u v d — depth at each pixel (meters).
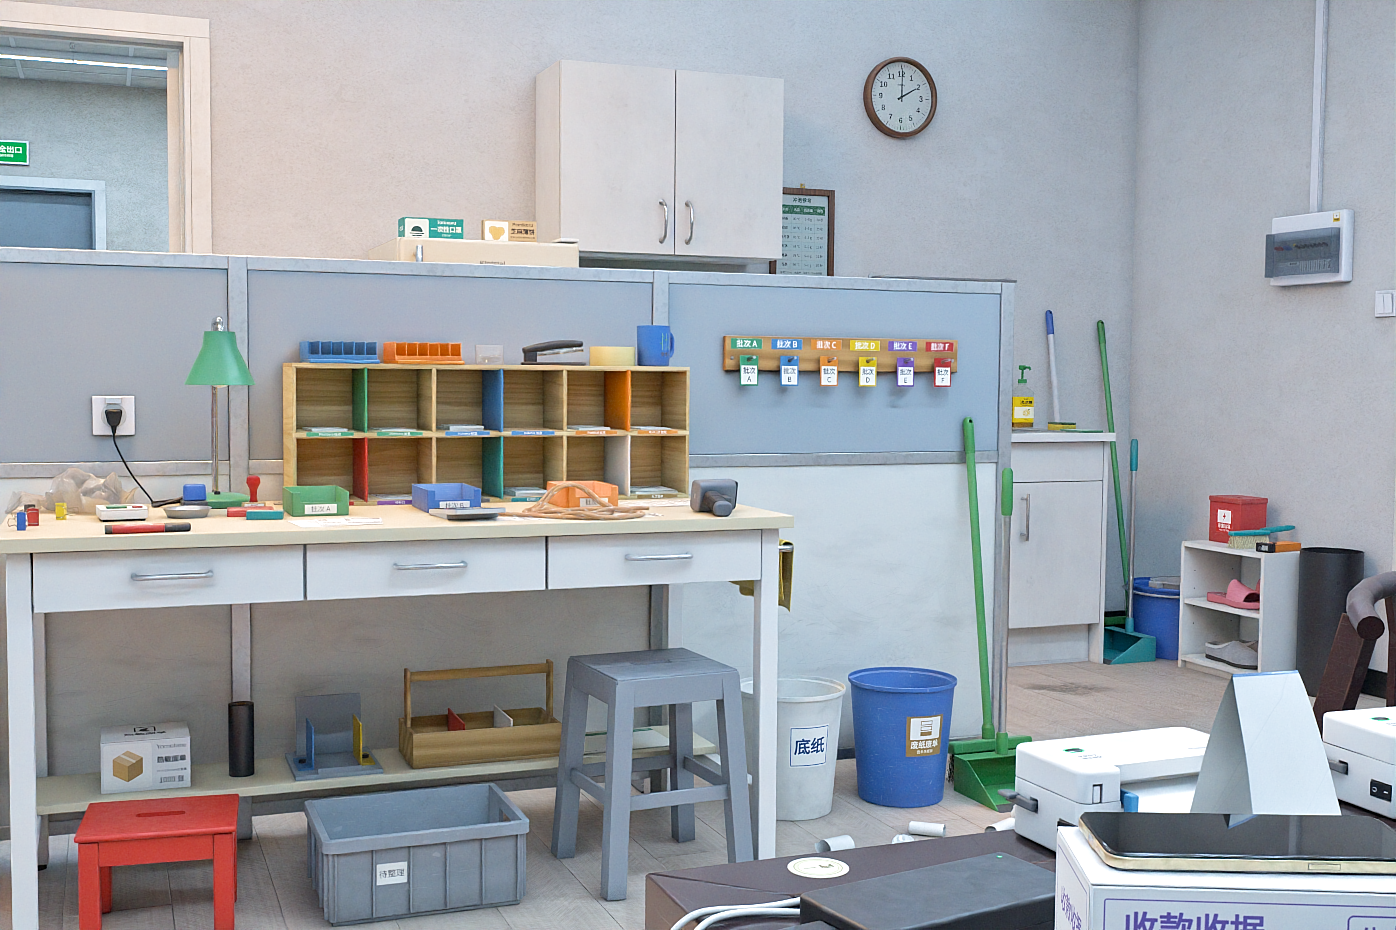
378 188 5.010
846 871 0.973
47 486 3.179
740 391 3.750
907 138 5.729
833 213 5.614
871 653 3.934
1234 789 0.970
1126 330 6.152
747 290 3.741
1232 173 5.598
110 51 8.337
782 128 5.197
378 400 3.407
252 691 3.359
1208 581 5.485
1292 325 5.326
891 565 3.940
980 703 4.066
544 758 3.317
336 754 3.296
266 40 4.851
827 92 5.594
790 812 3.539
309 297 3.352
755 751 3.150
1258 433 5.490
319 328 3.364
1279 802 0.931
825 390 3.836
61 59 8.329
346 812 3.103
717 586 3.761
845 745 3.921
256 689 3.362
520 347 3.536
